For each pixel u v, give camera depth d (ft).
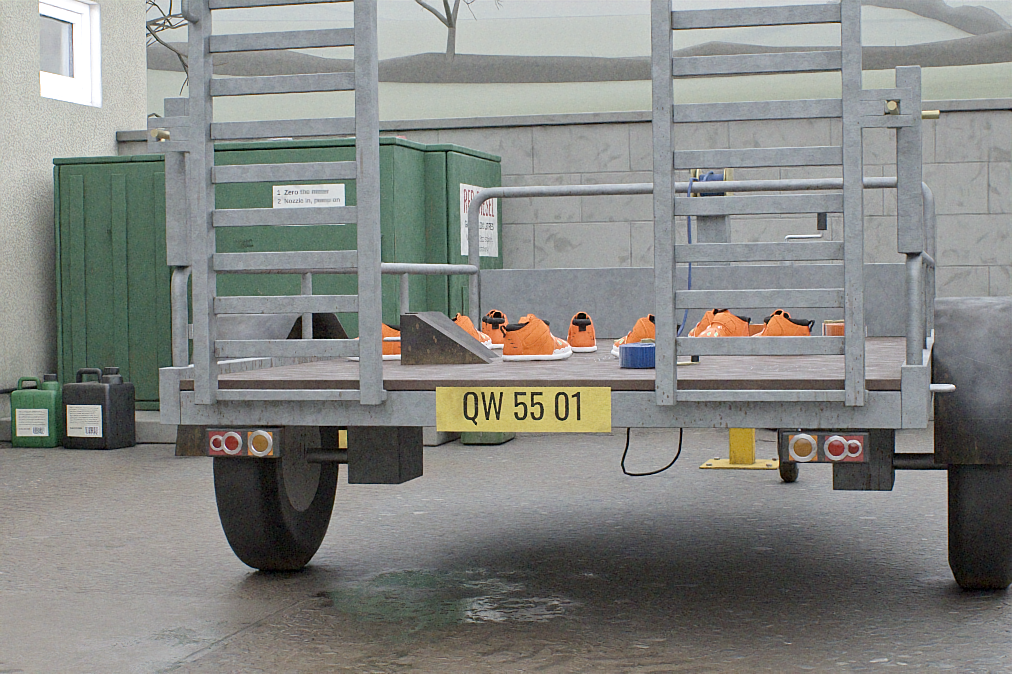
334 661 9.851
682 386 9.605
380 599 11.783
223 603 11.704
